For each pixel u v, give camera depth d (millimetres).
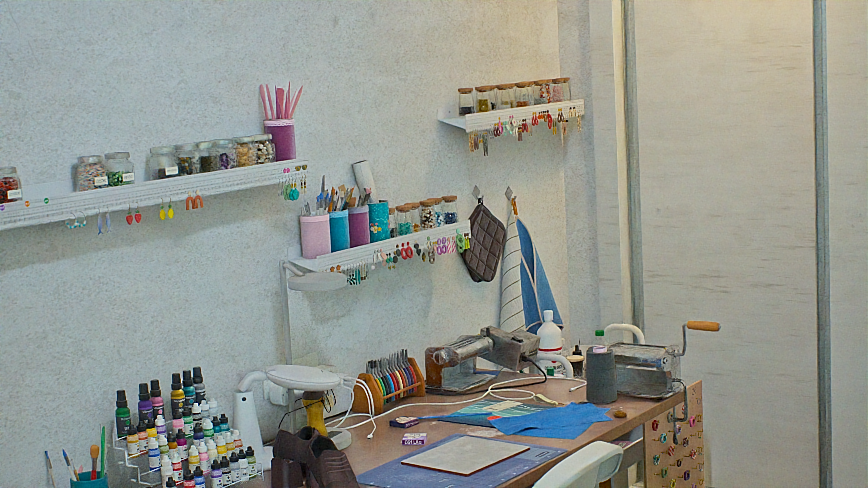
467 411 3901
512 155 4662
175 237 3437
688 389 4445
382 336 4127
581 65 4838
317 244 3751
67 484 3195
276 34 3704
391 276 4151
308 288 3513
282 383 3457
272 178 3562
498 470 3359
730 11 4575
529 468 3363
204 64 3494
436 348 4134
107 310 3271
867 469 4504
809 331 4584
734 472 4807
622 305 4873
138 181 3330
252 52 3632
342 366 3982
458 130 4402
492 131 4559
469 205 4468
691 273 4788
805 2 4433
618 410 3788
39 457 3128
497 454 3460
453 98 4373
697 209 4741
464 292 4465
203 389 3423
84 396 3225
